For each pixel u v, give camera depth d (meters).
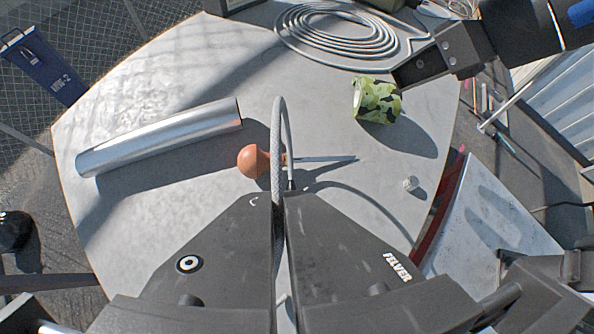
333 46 0.319
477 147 1.150
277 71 0.289
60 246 0.746
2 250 0.569
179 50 0.329
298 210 0.081
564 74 0.899
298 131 0.240
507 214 0.226
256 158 0.185
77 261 0.726
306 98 0.265
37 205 0.843
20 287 0.221
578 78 0.823
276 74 0.286
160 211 0.192
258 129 0.241
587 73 0.749
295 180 0.213
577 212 0.869
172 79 0.287
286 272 0.172
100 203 0.189
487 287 0.178
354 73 0.293
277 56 0.308
